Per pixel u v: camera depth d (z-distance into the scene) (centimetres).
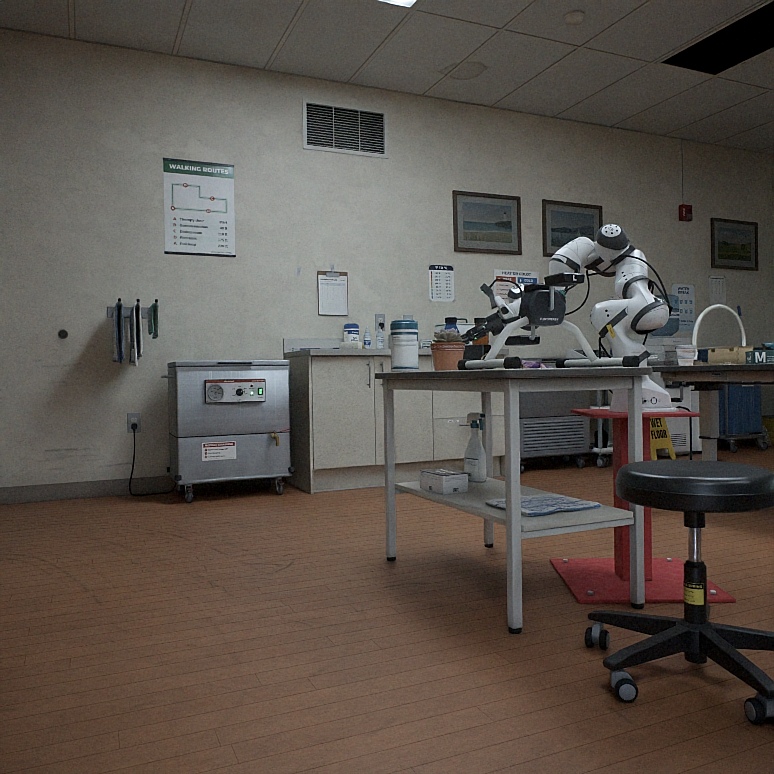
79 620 208.2
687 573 162.6
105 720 146.4
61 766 129.0
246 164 468.6
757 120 585.1
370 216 505.4
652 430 552.5
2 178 409.5
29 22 403.4
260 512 371.4
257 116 471.7
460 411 469.1
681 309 629.3
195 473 401.7
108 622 206.1
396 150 513.9
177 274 450.3
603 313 236.5
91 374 429.4
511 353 554.9
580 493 411.4
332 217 493.6
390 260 511.9
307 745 135.2
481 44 442.3
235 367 410.8
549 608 211.6
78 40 425.5
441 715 146.3
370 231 505.4
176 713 149.1
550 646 182.2
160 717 147.4
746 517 335.5
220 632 196.6
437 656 177.1
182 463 398.7
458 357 230.9
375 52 449.9
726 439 599.6
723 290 651.1
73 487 424.8
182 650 183.9
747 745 131.8
